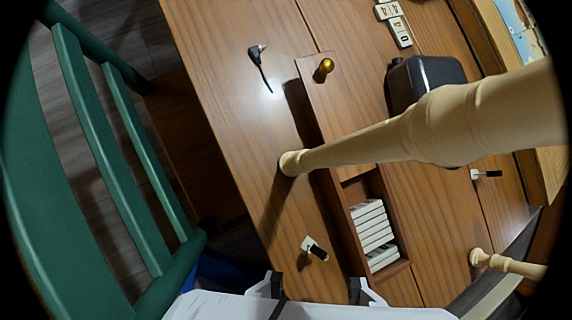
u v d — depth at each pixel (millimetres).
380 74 346
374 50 348
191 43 284
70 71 245
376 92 341
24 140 143
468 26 386
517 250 1403
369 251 285
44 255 123
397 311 159
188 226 401
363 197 316
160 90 548
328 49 329
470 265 360
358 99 333
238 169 285
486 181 383
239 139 288
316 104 274
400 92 318
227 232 981
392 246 297
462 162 80
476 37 383
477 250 355
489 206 380
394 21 353
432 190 351
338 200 273
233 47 297
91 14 915
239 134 289
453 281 348
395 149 106
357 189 315
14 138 133
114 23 938
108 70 363
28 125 152
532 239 1459
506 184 397
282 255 288
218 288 714
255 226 284
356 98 332
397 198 334
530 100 51
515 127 57
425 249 339
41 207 138
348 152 144
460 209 362
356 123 285
